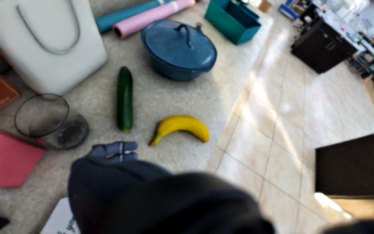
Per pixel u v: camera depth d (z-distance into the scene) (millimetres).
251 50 648
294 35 3898
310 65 3067
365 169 1146
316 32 2527
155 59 321
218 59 527
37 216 190
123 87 303
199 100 404
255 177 1334
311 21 3672
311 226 1269
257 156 1455
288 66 2712
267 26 892
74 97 296
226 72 504
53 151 239
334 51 2573
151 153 296
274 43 3037
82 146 259
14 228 170
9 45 155
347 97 3138
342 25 2455
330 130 2164
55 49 220
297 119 1984
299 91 2388
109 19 395
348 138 2265
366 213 1175
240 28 561
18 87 264
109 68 359
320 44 2629
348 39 2295
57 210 194
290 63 2816
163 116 345
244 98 1812
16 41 159
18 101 253
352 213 1307
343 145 1485
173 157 306
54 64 233
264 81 2154
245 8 890
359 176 1162
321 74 3174
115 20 410
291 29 4101
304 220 1277
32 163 210
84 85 316
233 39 610
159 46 333
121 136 292
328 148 1644
